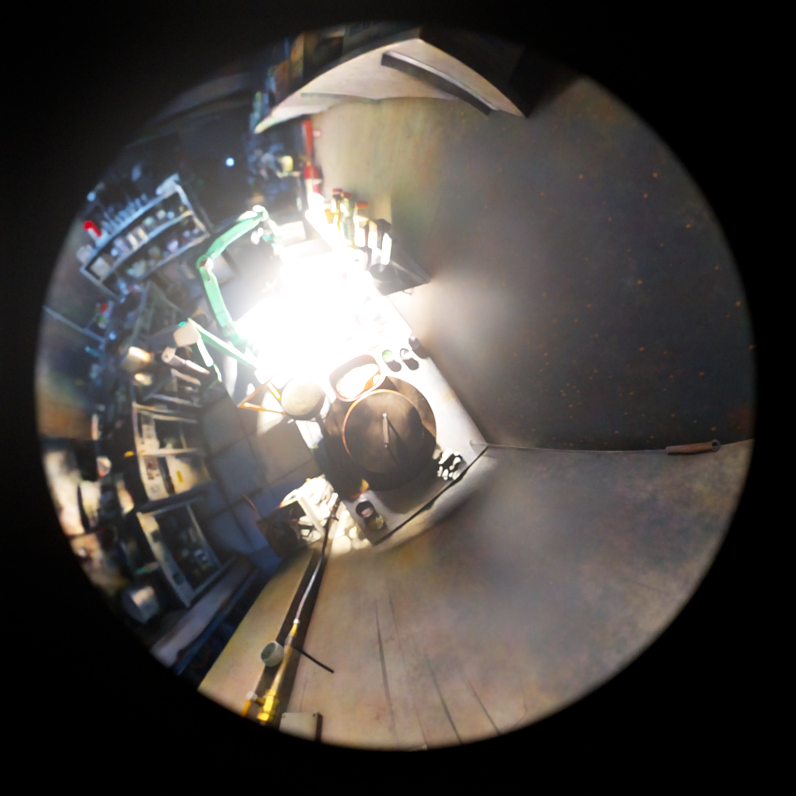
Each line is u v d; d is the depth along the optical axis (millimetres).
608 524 162
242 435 1314
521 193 214
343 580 444
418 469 740
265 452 1328
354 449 620
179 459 779
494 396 670
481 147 188
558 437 454
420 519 635
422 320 853
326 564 578
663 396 137
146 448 524
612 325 209
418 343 926
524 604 149
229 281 1774
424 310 792
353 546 655
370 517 624
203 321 1455
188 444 1106
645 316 138
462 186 301
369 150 392
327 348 934
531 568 213
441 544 444
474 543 378
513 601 168
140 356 499
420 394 859
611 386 254
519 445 654
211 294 426
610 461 270
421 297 756
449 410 866
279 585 374
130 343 417
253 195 1510
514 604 161
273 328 865
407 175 388
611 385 253
